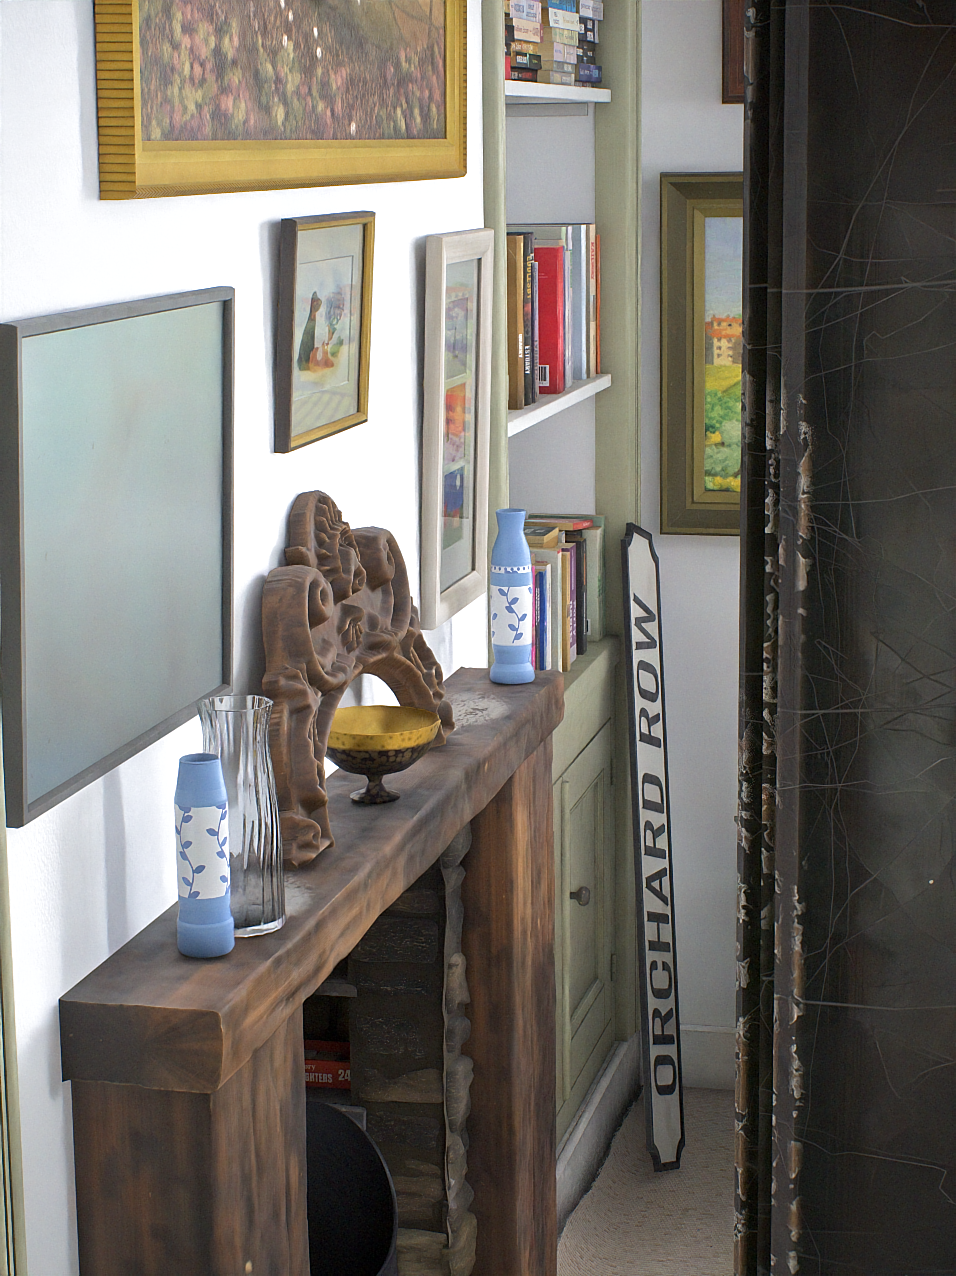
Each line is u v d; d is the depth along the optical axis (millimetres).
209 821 2169
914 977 623
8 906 1927
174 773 2338
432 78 3094
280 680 2482
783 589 615
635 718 4408
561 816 4134
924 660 608
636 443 4527
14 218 1952
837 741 615
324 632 2624
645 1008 4320
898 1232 635
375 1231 3164
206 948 2187
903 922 620
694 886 4730
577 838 4348
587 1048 4431
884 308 593
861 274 593
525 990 3254
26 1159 2037
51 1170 2088
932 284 591
